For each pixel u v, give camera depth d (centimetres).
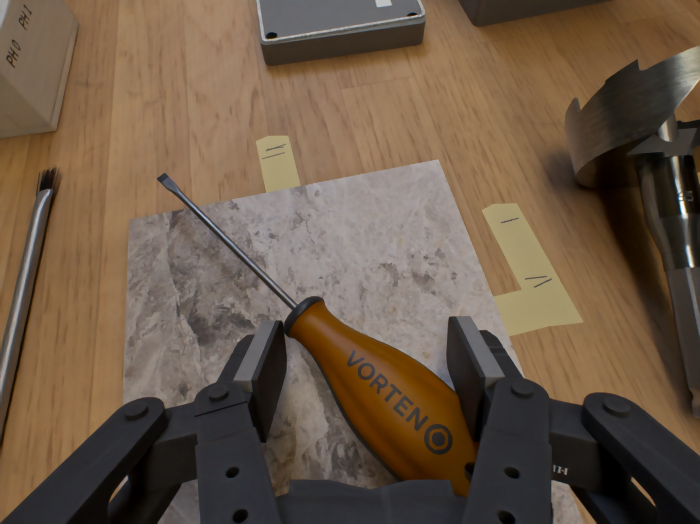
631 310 16.3
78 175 20.7
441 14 25.1
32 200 20.1
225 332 16.2
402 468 11.5
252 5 26.4
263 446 14.3
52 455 14.9
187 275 17.4
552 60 22.9
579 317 16.3
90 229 19.2
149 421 9.0
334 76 23.1
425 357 15.4
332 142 20.9
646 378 15.2
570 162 19.7
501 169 19.7
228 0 26.7
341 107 22.0
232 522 6.0
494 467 6.8
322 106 22.1
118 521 8.7
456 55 23.4
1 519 14.0
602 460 8.5
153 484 9.3
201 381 15.4
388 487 7.3
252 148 21.0
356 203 18.7
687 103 21.0
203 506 6.3
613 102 14.6
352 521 6.6
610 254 17.5
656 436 7.9
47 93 21.8
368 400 12.0
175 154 21.0
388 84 22.6
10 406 15.7
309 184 19.3
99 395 15.8
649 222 15.4
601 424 8.2
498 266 17.4
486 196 19.1
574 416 9.2
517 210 18.6
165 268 17.6
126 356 16.0
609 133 14.7
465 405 11.6
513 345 15.9
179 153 21.1
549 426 8.9
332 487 7.3
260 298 16.8
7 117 20.9
